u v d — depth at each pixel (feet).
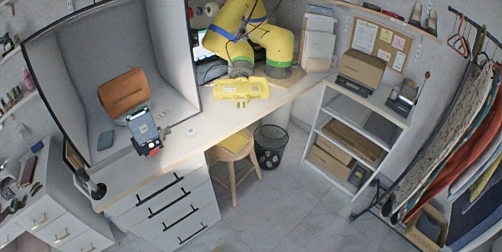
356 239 3.323
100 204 1.470
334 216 3.823
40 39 1.038
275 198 4.281
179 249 3.344
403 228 2.943
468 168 1.304
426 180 2.125
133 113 1.431
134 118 1.459
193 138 2.166
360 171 4.303
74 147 1.480
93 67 2.400
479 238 0.858
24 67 1.384
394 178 3.982
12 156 1.705
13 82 1.379
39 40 1.010
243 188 4.504
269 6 4.331
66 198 2.029
